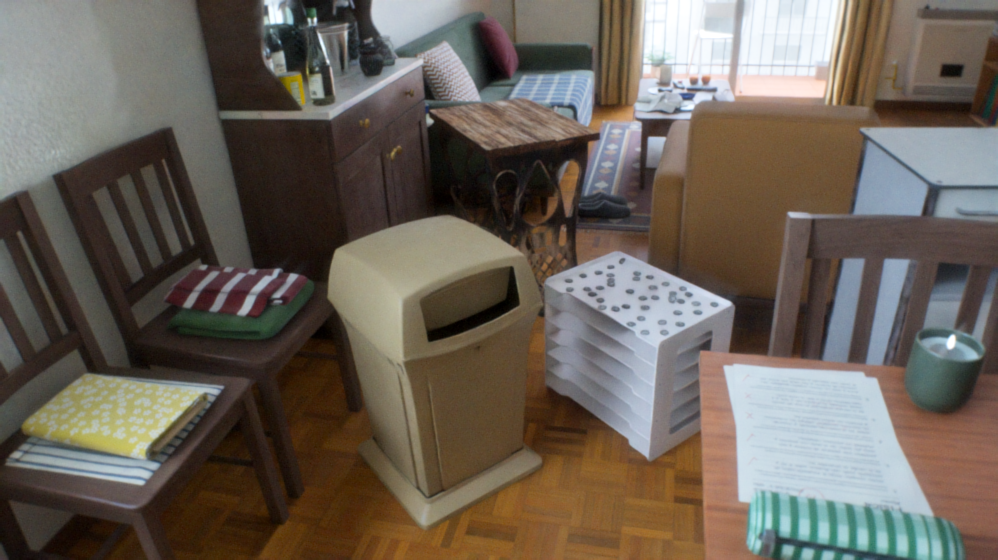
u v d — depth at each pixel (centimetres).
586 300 200.5
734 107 213.4
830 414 95.7
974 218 143.8
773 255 232.2
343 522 181.5
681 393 200.0
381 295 156.2
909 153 157.6
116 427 140.7
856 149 203.4
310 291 194.1
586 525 176.9
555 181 237.9
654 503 182.3
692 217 233.5
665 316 190.5
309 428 216.5
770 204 221.7
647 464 195.5
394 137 270.2
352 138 233.6
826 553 70.5
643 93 411.6
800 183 214.7
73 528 176.0
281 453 182.9
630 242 327.1
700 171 222.8
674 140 269.4
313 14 211.5
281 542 176.1
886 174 164.2
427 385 162.9
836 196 213.3
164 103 201.1
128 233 181.5
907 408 96.0
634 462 196.5
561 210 243.9
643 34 547.9
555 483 190.8
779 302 122.2
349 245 174.0
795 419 95.2
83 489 131.4
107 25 177.1
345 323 182.8
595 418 214.6
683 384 193.5
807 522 71.8
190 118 213.2
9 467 137.6
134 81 188.6
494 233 239.6
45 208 163.2
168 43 200.5
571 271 215.4
